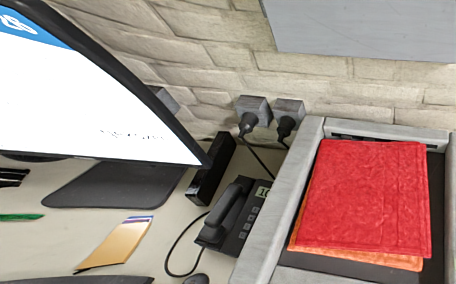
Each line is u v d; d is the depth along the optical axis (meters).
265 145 0.851
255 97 0.674
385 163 0.508
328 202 0.459
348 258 0.415
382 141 0.553
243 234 0.621
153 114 0.504
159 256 0.638
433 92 0.592
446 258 0.412
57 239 0.678
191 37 0.572
